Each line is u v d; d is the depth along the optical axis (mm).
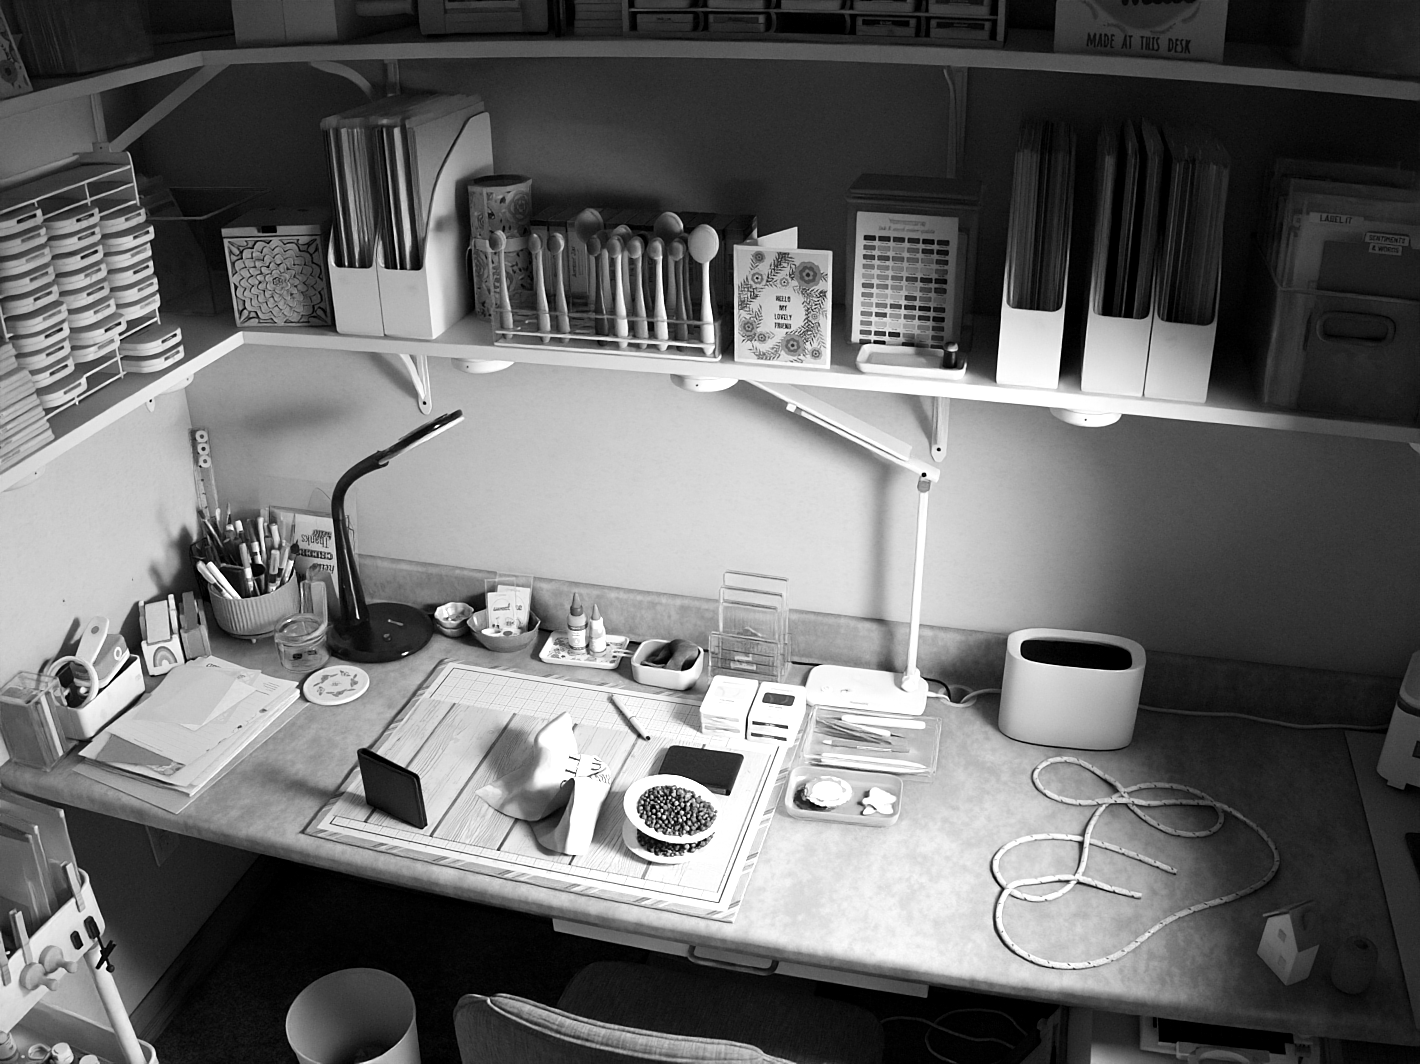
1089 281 1518
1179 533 1827
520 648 2100
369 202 1653
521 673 2038
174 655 2037
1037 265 1466
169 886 2259
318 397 2119
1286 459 1734
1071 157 1400
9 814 1420
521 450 2059
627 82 1748
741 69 1700
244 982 2357
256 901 2537
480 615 2142
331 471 2179
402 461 2130
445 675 2033
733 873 1617
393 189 1633
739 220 1660
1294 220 1390
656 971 1871
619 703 1944
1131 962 1460
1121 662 1854
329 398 2113
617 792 1764
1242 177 1587
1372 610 1795
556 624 2168
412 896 2586
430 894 2581
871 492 1930
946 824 1702
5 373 1371
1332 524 1756
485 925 2513
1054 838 1663
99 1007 2069
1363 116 1510
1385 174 1505
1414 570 1751
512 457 2069
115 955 2109
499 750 1852
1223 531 1807
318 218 1734
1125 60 1311
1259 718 1880
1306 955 1392
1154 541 1843
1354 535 1754
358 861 1655
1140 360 1465
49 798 1797
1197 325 1428
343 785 1780
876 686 1980
